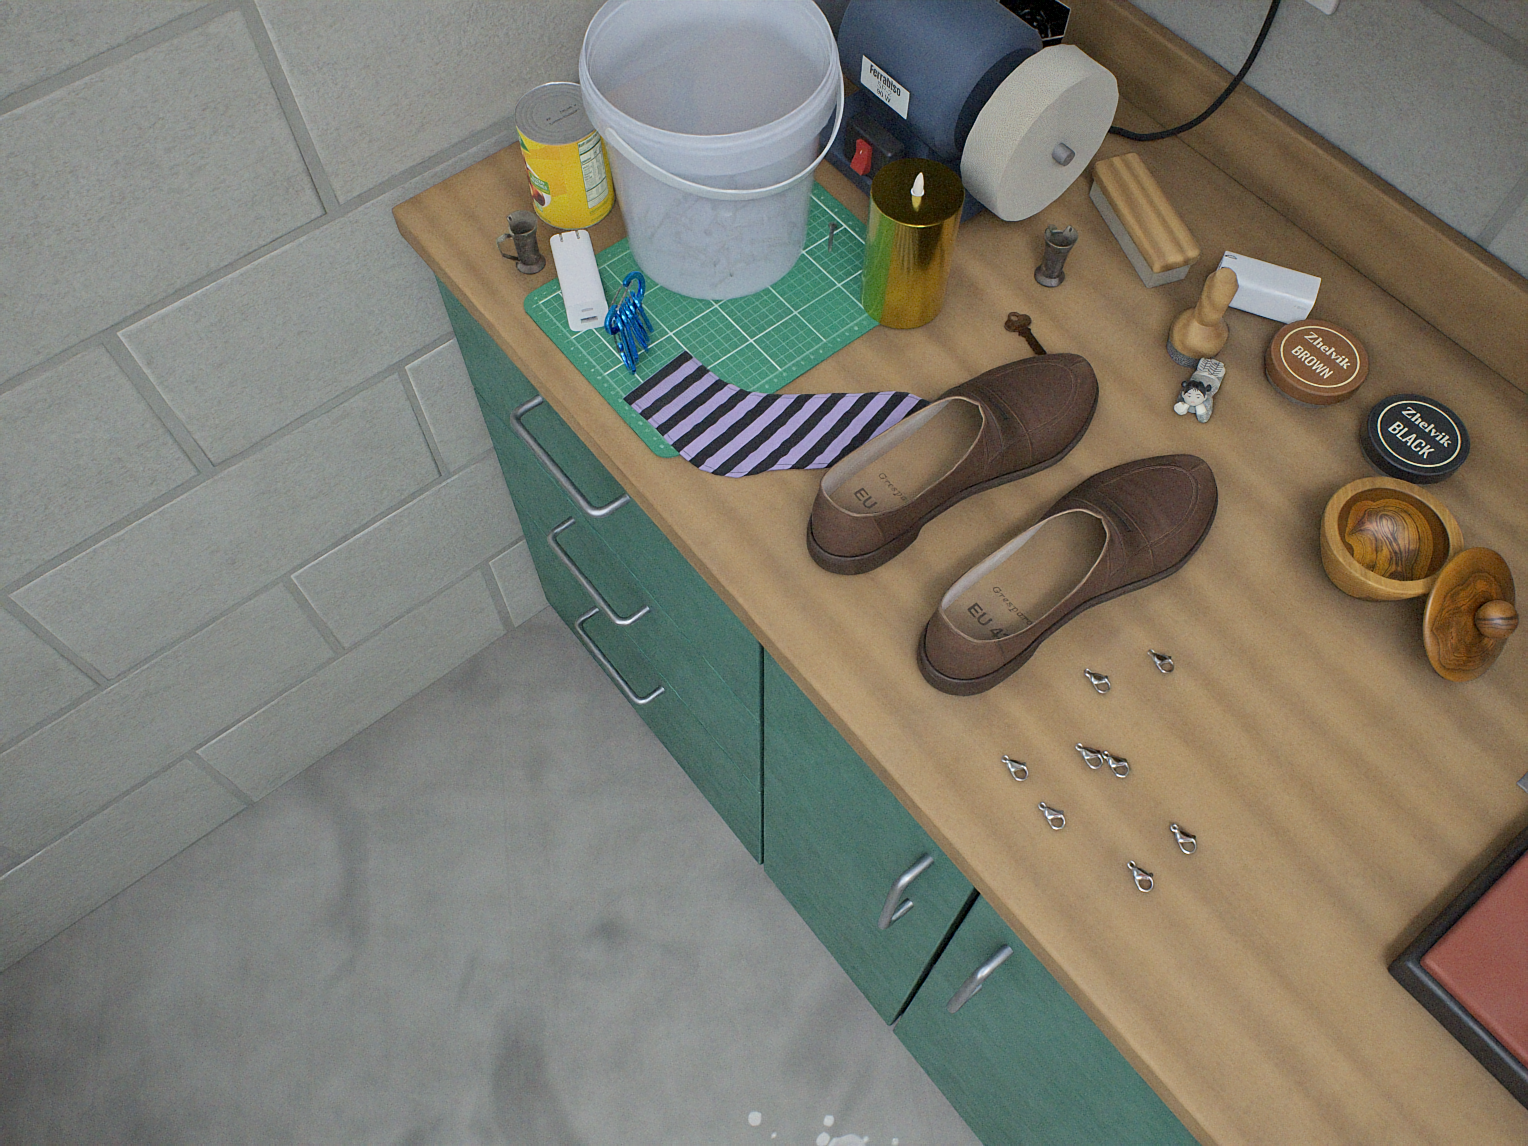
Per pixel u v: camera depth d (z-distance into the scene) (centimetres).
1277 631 93.8
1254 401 104.0
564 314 108.3
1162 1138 90.9
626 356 105.0
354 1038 165.2
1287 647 93.2
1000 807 87.4
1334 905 84.1
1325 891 84.5
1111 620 94.3
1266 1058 79.5
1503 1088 78.7
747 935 171.3
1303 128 107.9
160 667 144.3
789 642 93.5
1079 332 107.5
